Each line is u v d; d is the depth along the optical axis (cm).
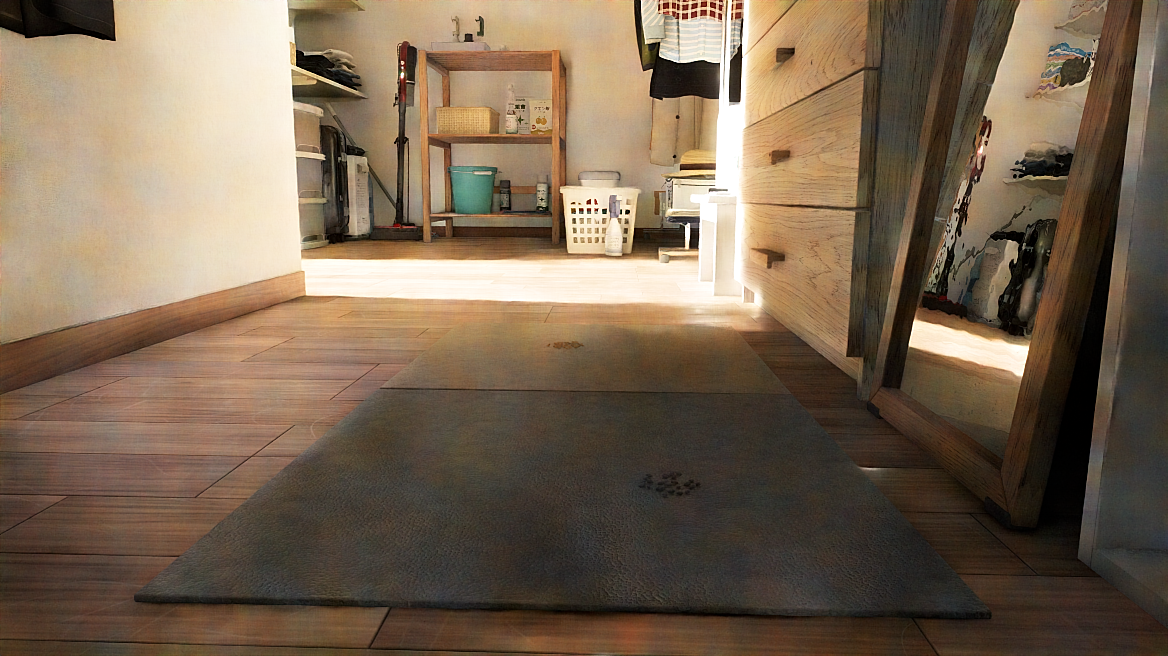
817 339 127.8
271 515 60.2
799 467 71.6
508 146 448.3
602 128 444.8
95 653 43.1
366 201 425.7
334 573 51.1
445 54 386.1
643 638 44.9
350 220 411.9
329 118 449.1
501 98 444.0
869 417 90.0
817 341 127.8
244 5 161.6
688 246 289.4
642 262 293.6
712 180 311.7
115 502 64.0
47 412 89.8
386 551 54.3
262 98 170.4
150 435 81.6
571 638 44.8
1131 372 51.3
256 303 166.9
